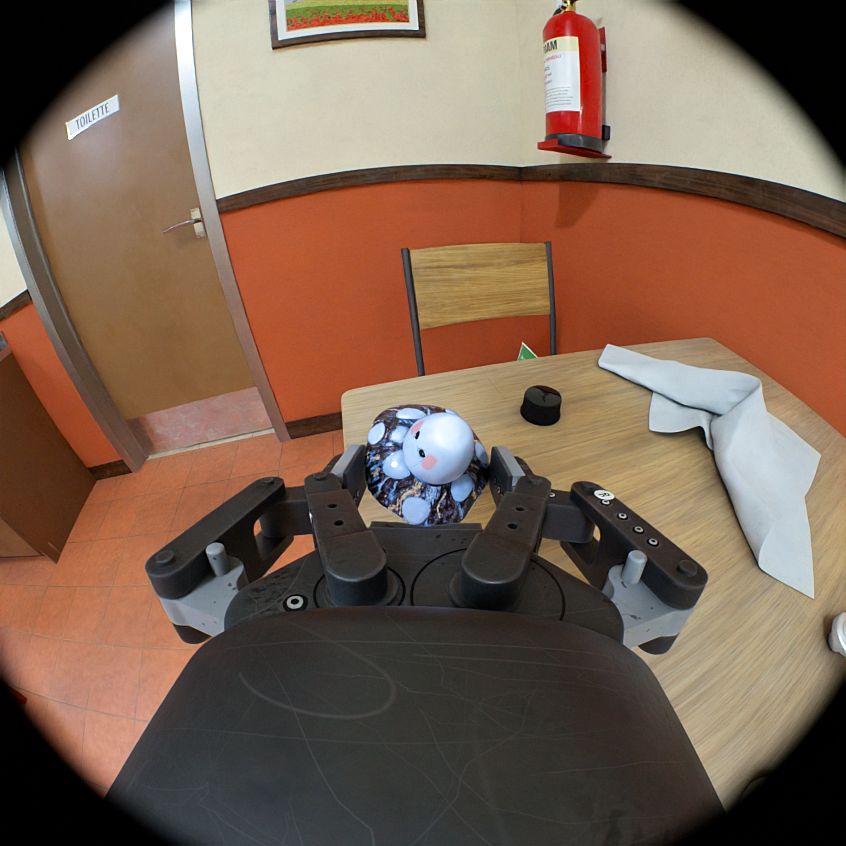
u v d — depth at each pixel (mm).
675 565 60
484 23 595
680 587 54
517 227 1131
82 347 987
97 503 1170
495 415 334
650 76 363
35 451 882
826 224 200
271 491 100
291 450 1428
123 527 1069
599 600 55
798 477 212
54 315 806
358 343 1293
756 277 370
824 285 245
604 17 344
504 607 55
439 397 365
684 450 271
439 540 79
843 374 247
